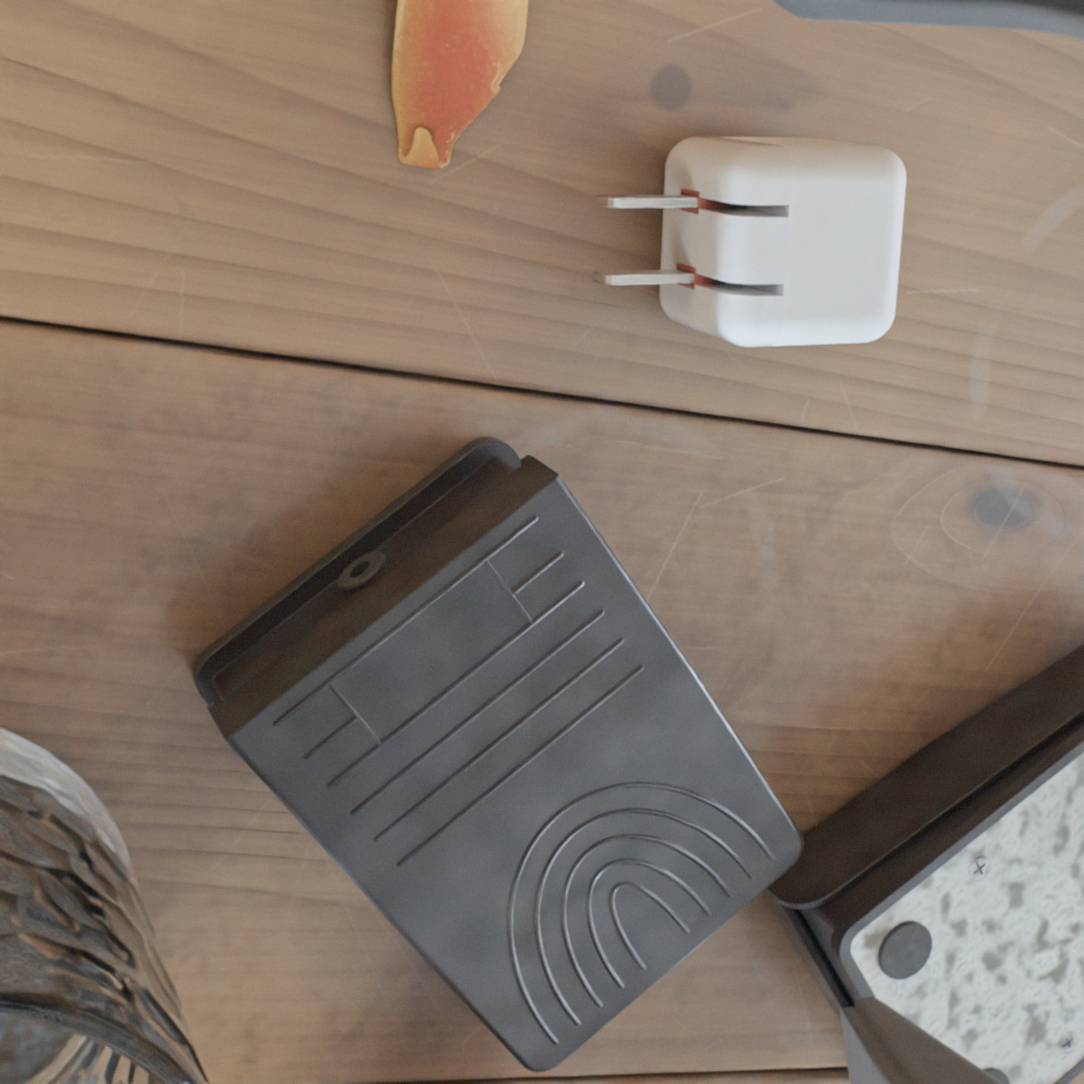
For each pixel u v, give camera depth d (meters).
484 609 0.282
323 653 0.276
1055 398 0.353
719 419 0.328
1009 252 0.340
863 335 0.295
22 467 0.282
